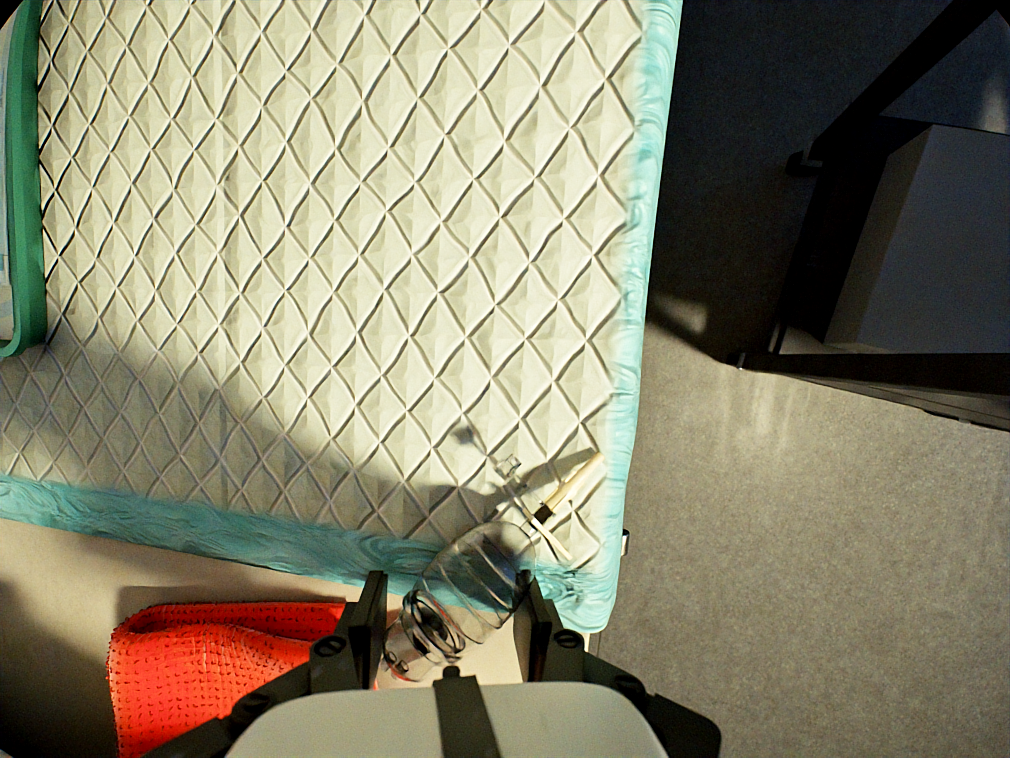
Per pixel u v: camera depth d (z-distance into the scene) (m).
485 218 0.185
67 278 0.239
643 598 1.093
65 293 0.240
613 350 0.178
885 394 0.756
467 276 0.189
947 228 0.620
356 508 0.213
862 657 0.994
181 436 0.232
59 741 0.281
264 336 0.215
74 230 0.235
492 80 0.179
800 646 1.021
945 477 0.924
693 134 0.965
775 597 1.023
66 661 0.272
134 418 0.238
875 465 0.950
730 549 1.035
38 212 0.234
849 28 0.884
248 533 0.229
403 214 0.193
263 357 0.216
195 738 0.107
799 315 0.761
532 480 0.192
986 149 0.601
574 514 0.188
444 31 0.181
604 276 0.176
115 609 0.258
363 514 0.212
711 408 1.014
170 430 0.234
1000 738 0.946
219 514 0.232
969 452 0.910
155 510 0.241
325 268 0.204
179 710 0.222
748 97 0.935
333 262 0.203
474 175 0.184
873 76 0.883
